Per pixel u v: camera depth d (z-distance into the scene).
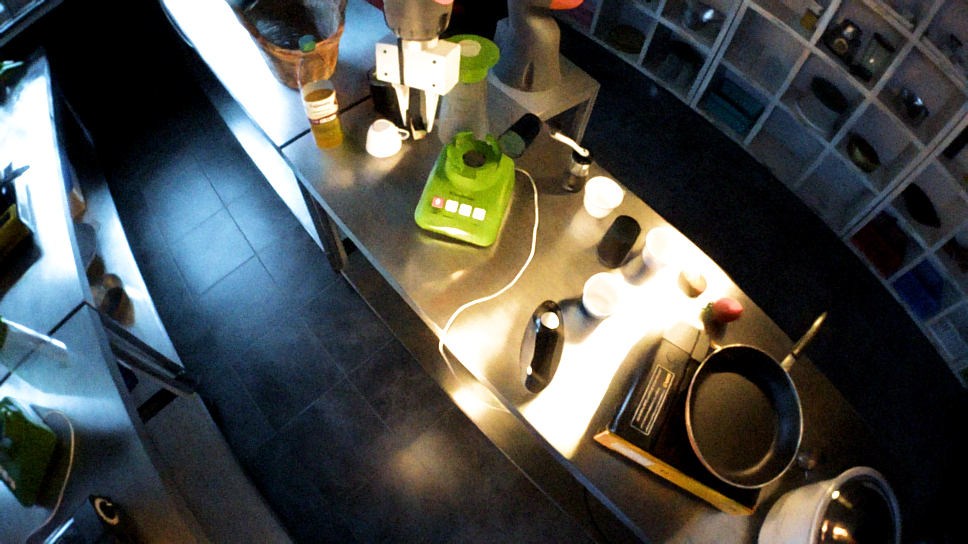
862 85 1.603
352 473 1.433
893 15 1.282
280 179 1.758
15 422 0.556
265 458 1.417
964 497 1.395
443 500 1.420
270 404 1.514
